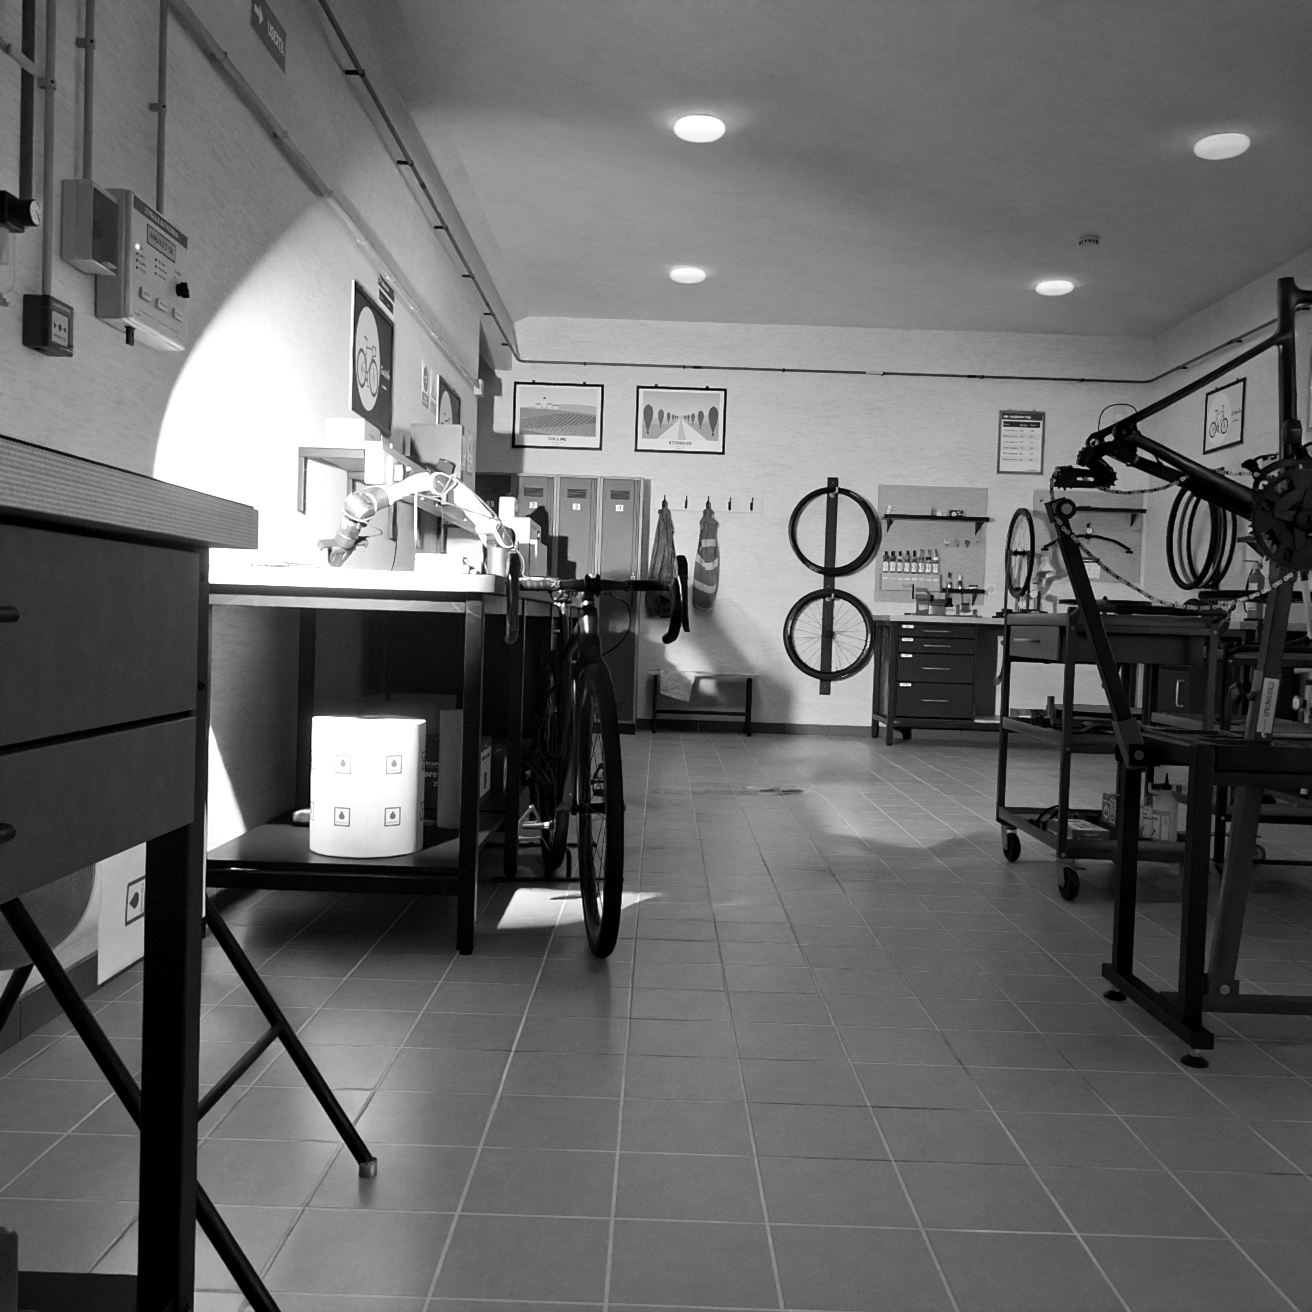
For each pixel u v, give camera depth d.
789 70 4.902
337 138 4.183
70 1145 1.822
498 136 5.655
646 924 3.263
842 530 9.071
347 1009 2.486
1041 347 9.024
